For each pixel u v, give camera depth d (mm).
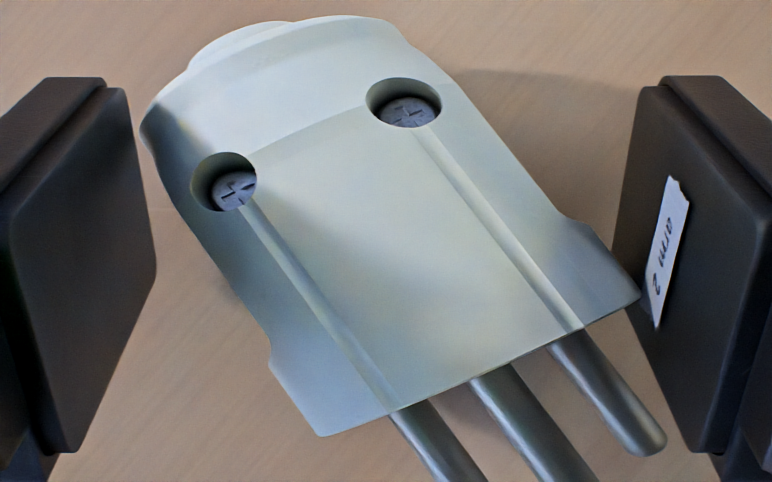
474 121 96
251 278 94
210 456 123
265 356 123
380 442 124
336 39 97
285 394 123
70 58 123
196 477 123
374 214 89
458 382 86
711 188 78
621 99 123
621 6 123
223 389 123
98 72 123
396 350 87
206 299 123
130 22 123
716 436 80
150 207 123
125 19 123
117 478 123
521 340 87
